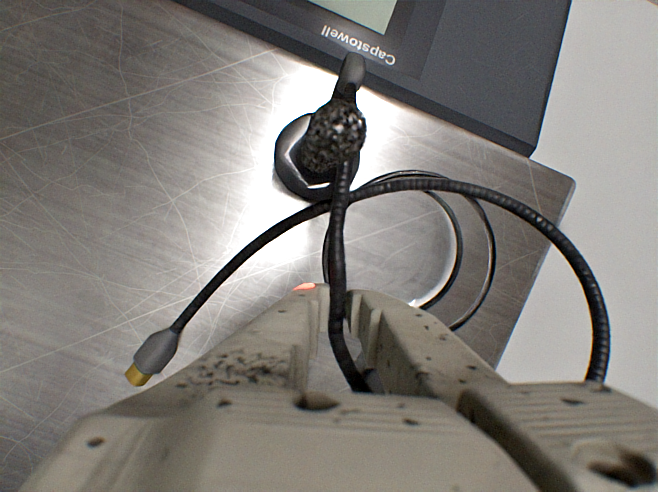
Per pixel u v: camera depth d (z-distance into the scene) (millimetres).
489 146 164
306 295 98
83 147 153
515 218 167
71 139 153
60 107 152
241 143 157
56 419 162
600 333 103
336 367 168
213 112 156
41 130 152
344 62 146
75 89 151
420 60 180
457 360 73
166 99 154
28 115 151
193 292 161
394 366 82
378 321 93
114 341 161
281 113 157
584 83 241
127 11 150
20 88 150
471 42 187
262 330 80
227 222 160
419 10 185
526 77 189
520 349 253
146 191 156
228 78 155
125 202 156
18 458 162
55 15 149
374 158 161
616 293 254
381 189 128
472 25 189
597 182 247
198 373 64
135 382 154
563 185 167
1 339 158
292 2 174
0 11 147
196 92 154
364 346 99
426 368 70
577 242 249
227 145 157
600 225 249
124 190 156
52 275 157
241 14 169
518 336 252
